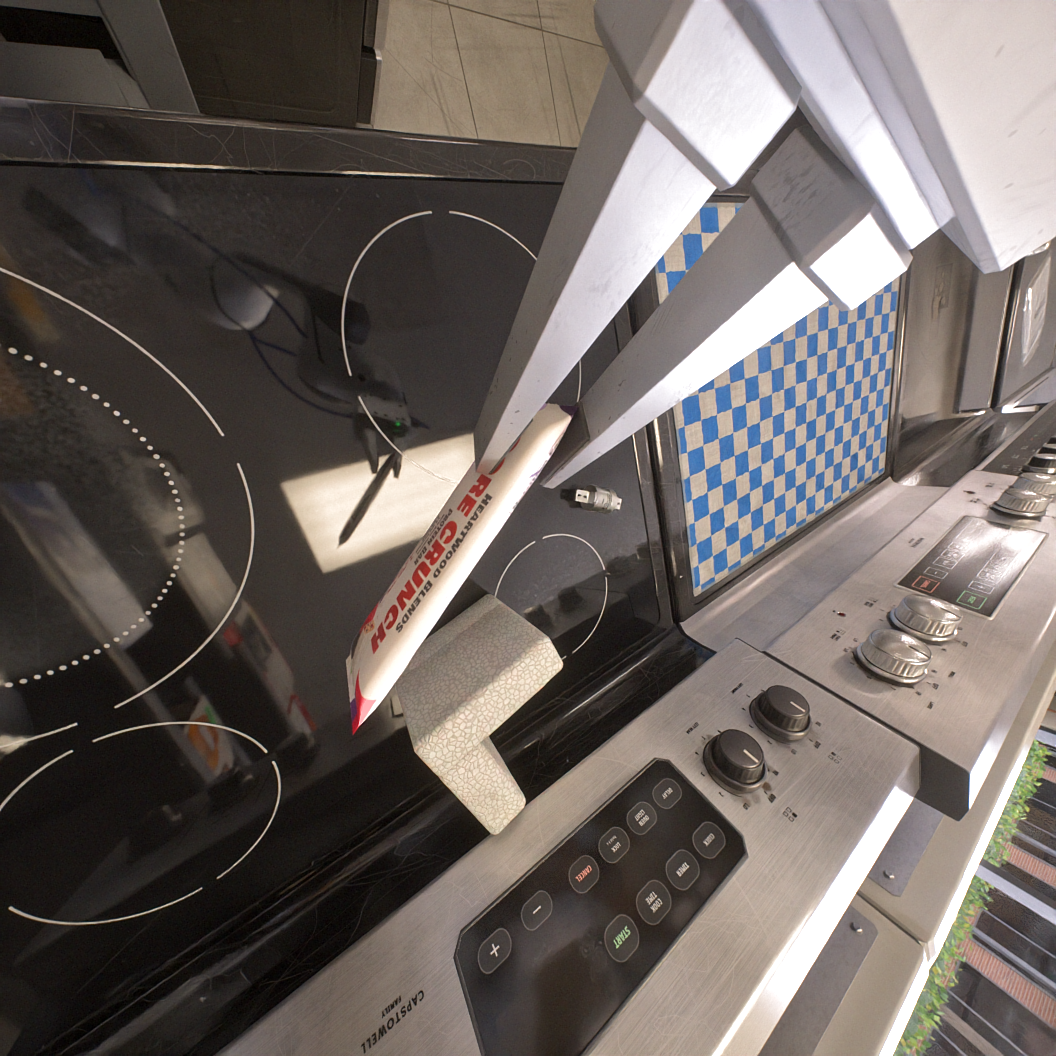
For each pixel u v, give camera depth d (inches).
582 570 16.68
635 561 18.31
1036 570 18.57
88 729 9.35
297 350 10.10
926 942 12.62
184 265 8.74
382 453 11.64
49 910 9.60
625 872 10.59
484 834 13.53
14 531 8.16
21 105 7.21
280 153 9.18
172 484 9.32
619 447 16.47
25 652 8.57
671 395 4.04
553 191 12.88
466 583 13.90
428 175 10.86
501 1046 8.30
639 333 4.17
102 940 10.28
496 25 42.28
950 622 15.27
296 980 10.99
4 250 7.44
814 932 9.66
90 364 8.28
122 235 8.18
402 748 13.80
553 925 9.86
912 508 28.07
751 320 3.22
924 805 15.98
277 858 12.25
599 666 18.41
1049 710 88.05
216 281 9.06
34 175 7.46
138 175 8.14
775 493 23.64
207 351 9.20
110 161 7.87
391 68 38.20
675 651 19.69
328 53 29.03
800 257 2.69
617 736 14.09
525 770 15.45
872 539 25.51
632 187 2.24
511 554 14.66
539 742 16.42
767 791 11.87
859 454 28.78
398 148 10.37
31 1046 9.91
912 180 2.47
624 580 18.16
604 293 2.87
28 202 7.48
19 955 9.47
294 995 9.45
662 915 9.74
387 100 38.51
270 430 10.11
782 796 11.70
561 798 12.51
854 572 20.30
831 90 2.03
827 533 27.38
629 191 2.26
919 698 13.88
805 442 24.34
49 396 8.07
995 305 38.81
